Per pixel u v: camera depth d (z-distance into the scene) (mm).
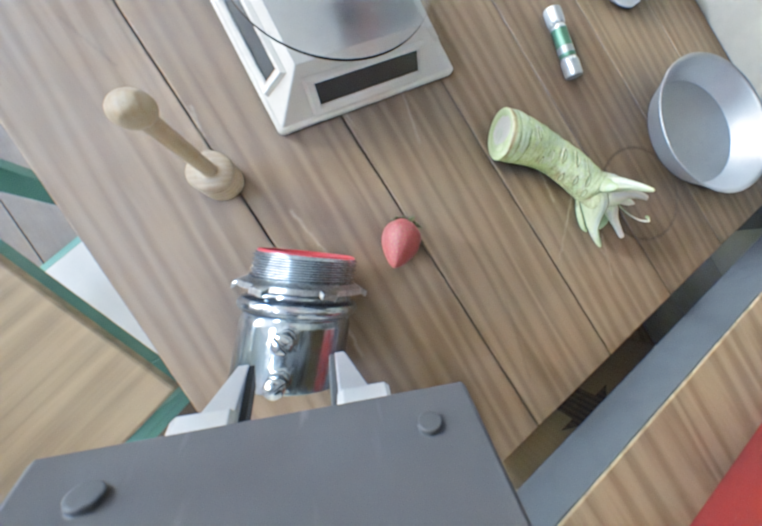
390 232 220
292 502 77
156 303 198
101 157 200
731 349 262
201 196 211
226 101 222
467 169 264
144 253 199
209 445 86
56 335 318
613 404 263
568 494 220
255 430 91
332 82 222
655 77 333
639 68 329
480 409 242
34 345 313
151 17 217
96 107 202
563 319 270
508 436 245
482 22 286
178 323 199
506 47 289
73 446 312
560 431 486
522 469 467
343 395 117
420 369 234
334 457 87
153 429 787
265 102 224
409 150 253
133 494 75
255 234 217
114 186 199
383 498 80
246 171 220
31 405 307
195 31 223
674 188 321
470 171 264
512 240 267
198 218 209
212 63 223
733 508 226
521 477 456
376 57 225
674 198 319
